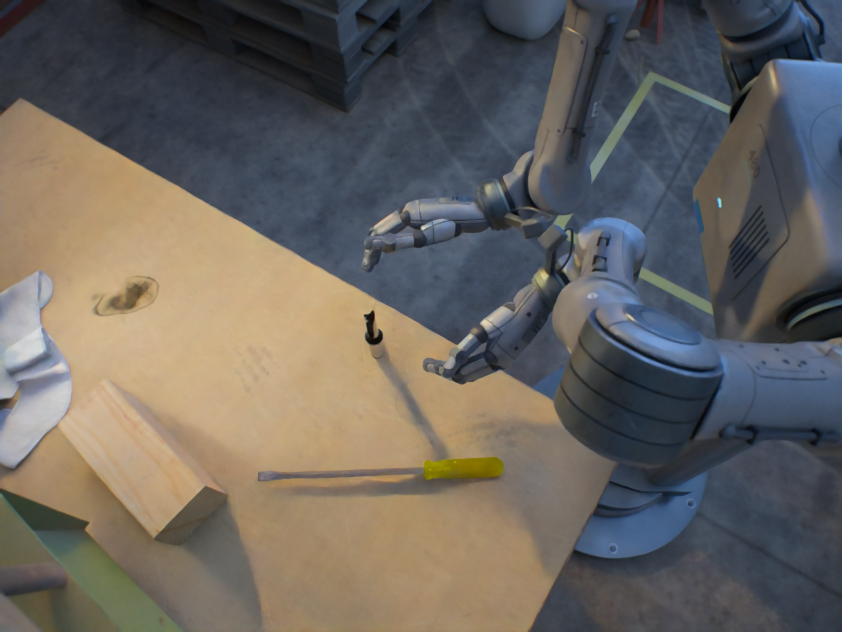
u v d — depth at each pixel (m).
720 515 1.653
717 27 0.675
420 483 0.827
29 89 2.379
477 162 2.156
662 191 2.091
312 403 0.876
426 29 2.437
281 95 2.310
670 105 2.249
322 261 2.008
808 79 0.605
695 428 0.418
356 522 0.808
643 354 0.376
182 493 0.739
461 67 2.345
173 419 0.870
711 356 0.386
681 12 2.459
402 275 1.980
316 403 0.876
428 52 2.383
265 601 0.769
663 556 1.615
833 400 0.452
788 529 1.630
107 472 0.752
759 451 1.721
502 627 0.751
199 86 2.344
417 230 0.744
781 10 0.631
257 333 0.922
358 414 0.868
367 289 1.963
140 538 0.803
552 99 0.681
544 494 0.817
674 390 0.373
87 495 0.828
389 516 0.810
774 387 0.428
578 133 0.674
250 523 0.810
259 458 0.845
